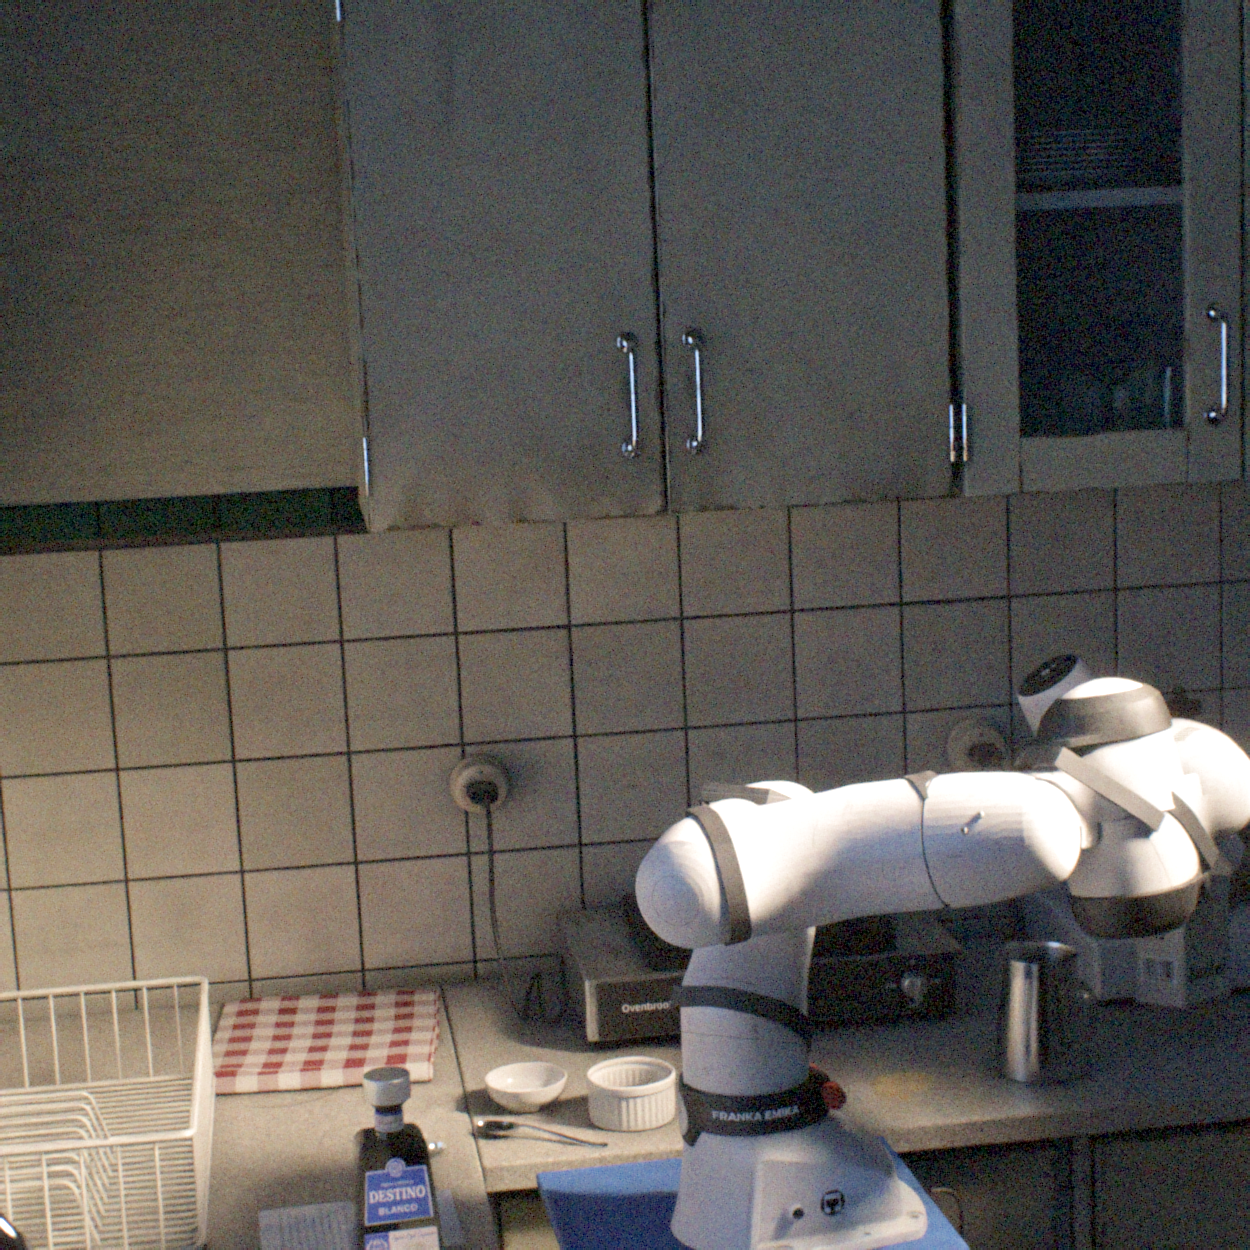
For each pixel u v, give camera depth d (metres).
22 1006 2.844
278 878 2.862
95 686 2.798
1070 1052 2.491
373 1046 2.676
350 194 2.460
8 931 2.828
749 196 2.511
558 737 2.887
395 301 2.477
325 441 2.790
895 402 2.567
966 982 2.823
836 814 2.018
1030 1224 2.466
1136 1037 2.615
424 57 2.443
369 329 2.478
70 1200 2.302
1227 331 2.565
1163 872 1.989
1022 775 1.985
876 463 2.574
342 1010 2.804
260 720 2.831
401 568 2.826
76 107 2.694
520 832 2.895
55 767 2.806
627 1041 2.674
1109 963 2.709
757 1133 2.091
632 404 2.490
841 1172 2.113
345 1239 2.185
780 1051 2.092
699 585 2.878
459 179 2.467
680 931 2.009
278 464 2.787
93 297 2.729
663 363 2.527
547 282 2.496
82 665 2.792
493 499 2.523
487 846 2.892
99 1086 2.567
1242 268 2.605
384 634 2.835
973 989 2.797
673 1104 2.439
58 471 2.754
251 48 2.710
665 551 2.866
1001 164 2.542
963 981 2.683
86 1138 2.279
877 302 2.547
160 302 2.740
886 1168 2.130
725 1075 2.091
